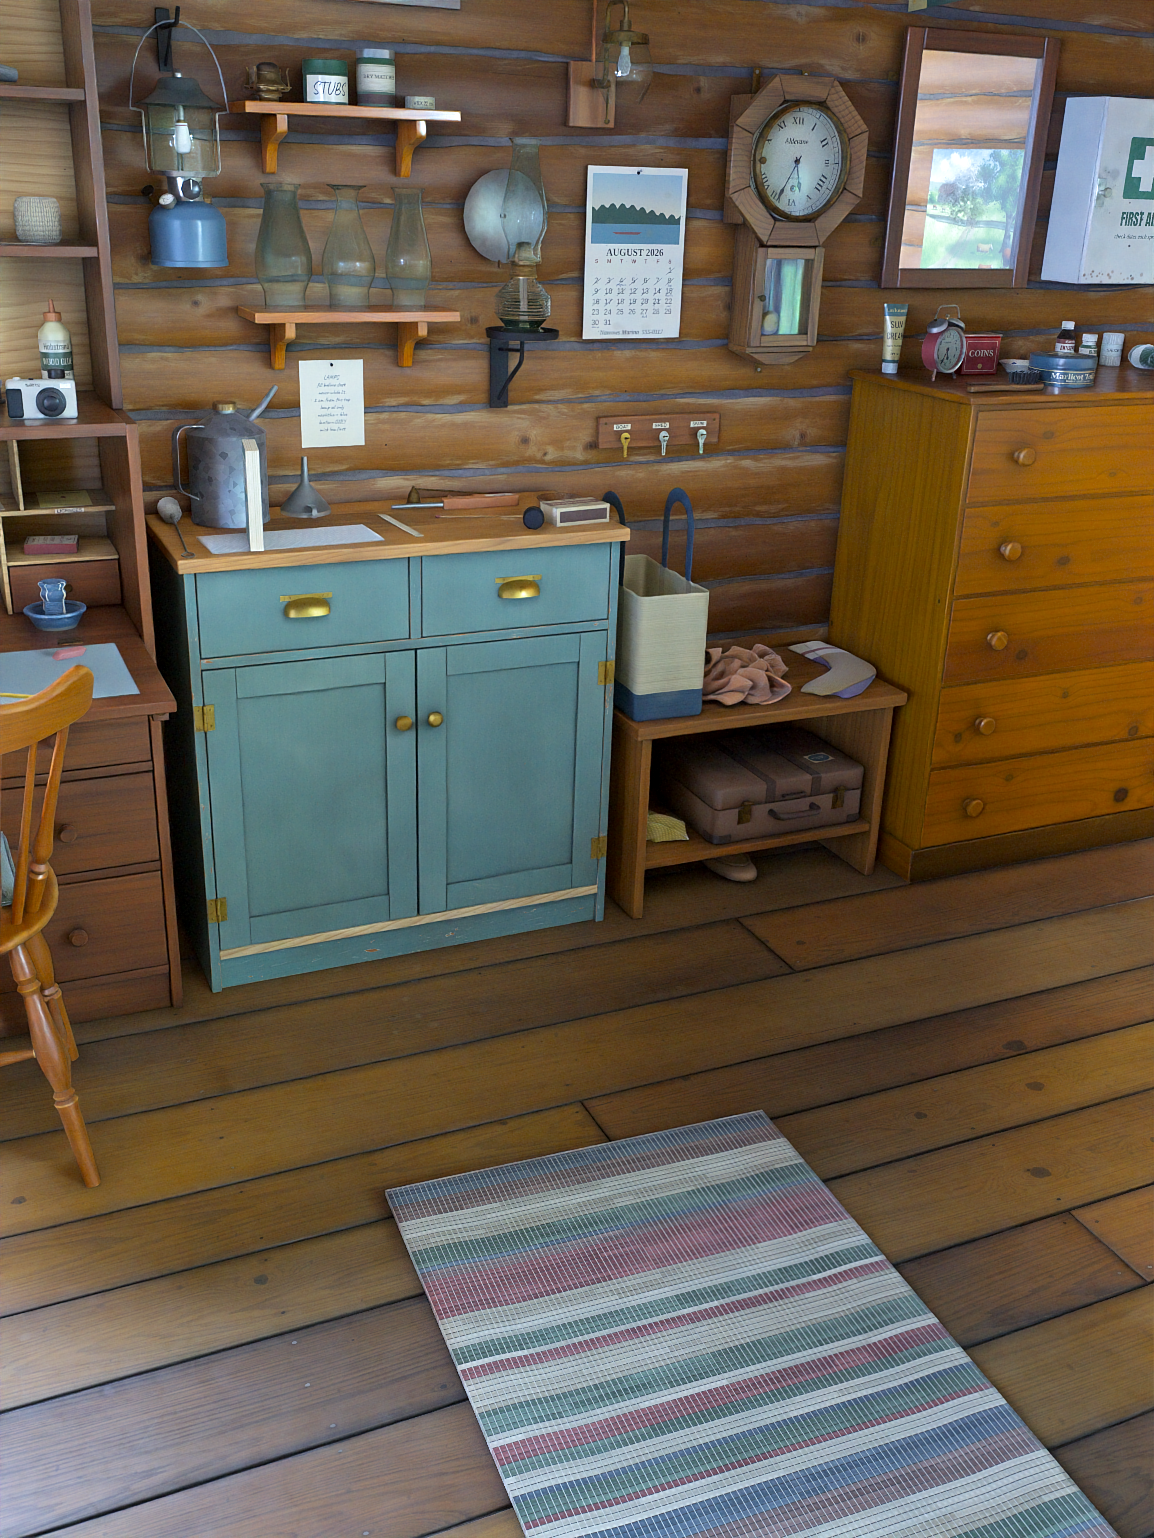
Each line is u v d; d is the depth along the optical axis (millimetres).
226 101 2590
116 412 2534
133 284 2745
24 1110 2542
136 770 2656
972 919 3311
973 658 3301
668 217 3102
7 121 2537
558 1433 1919
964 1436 1935
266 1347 2055
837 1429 1943
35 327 2671
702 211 3154
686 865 3520
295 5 2678
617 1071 2709
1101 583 3388
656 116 3028
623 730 3174
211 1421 1933
